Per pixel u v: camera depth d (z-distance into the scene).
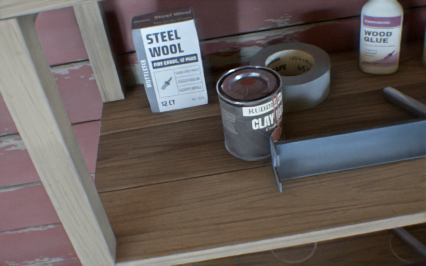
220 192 0.671
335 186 0.653
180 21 0.732
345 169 0.669
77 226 0.554
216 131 0.769
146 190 0.691
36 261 1.163
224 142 0.747
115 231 0.641
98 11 0.765
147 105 0.843
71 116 0.924
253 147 0.693
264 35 0.862
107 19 0.815
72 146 0.506
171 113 0.818
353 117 0.753
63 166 0.499
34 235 1.108
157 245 0.616
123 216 0.659
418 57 0.852
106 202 0.683
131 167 0.730
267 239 0.602
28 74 0.432
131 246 0.619
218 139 0.754
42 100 0.450
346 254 0.950
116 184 0.707
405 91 0.785
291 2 0.829
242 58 0.886
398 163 0.669
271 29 0.868
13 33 0.407
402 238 0.941
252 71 0.700
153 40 0.744
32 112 0.456
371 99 0.781
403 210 0.608
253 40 0.866
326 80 0.778
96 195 0.569
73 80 0.878
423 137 0.681
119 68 0.863
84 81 0.882
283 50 0.830
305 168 0.677
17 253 1.140
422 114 0.702
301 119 0.765
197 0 0.811
